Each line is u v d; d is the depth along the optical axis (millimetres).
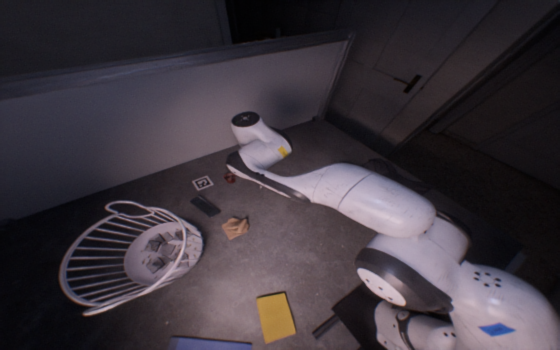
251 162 421
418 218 240
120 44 942
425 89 1312
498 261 733
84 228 763
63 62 897
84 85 492
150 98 638
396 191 264
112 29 884
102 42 904
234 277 668
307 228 794
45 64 874
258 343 559
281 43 670
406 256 256
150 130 741
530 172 1960
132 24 902
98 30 865
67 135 605
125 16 869
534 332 201
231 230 753
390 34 1194
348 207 290
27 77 443
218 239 752
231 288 646
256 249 732
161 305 610
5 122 501
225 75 704
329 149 1112
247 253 721
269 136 441
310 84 987
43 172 668
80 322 576
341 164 332
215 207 843
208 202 858
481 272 249
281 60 772
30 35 783
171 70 565
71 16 793
